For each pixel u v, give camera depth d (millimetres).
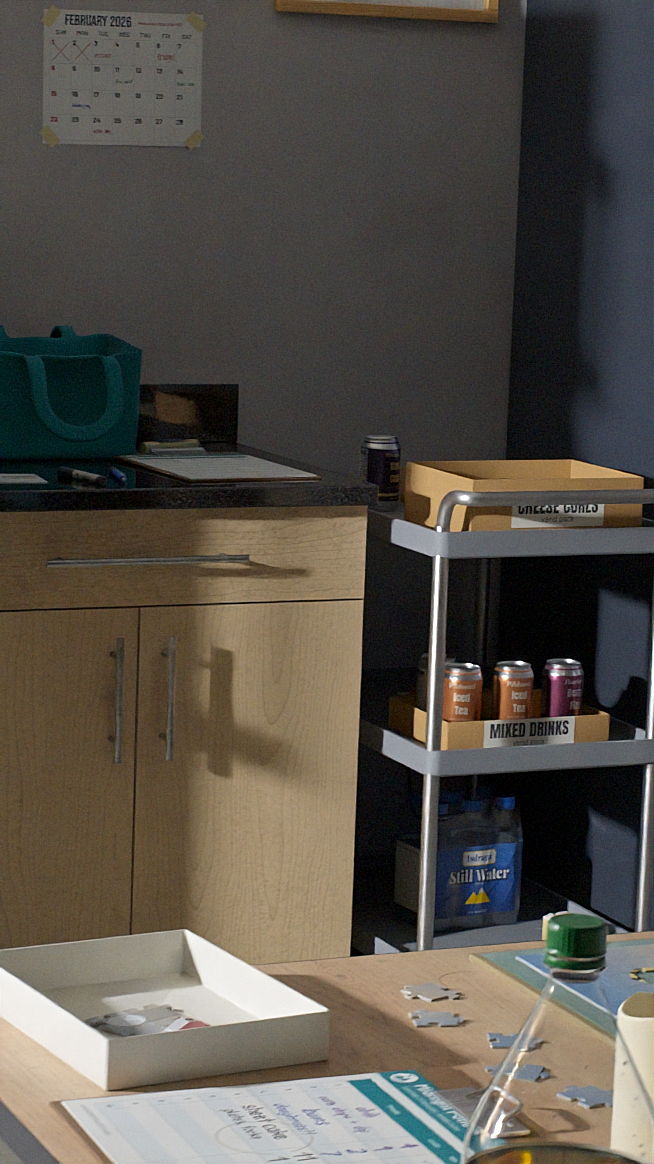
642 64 4773
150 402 4997
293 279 5083
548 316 5097
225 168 5002
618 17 4841
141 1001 2398
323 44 5038
